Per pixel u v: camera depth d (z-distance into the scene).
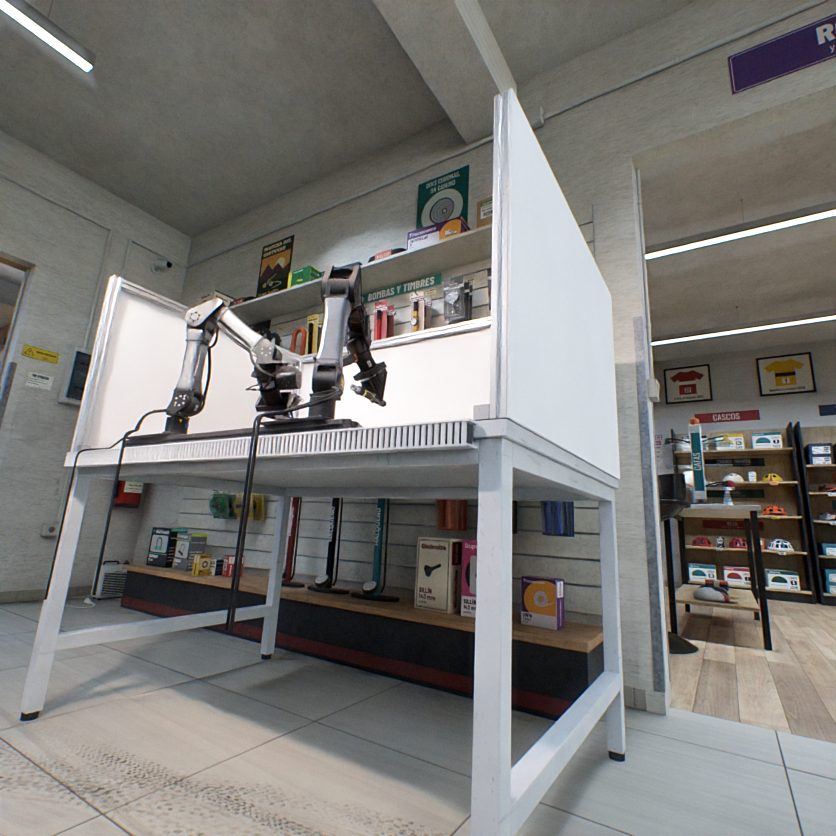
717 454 5.854
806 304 4.833
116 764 1.143
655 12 2.217
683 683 2.003
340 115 2.872
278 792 1.061
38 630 1.413
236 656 2.072
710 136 2.041
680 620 3.539
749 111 1.929
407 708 1.582
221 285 3.792
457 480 1.476
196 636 2.377
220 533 3.092
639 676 1.701
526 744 1.359
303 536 2.698
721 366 6.177
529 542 2.002
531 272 0.890
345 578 2.474
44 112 2.966
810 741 1.476
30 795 1.006
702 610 4.092
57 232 3.353
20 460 3.068
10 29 2.459
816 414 5.540
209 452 1.087
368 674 1.916
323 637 2.106
